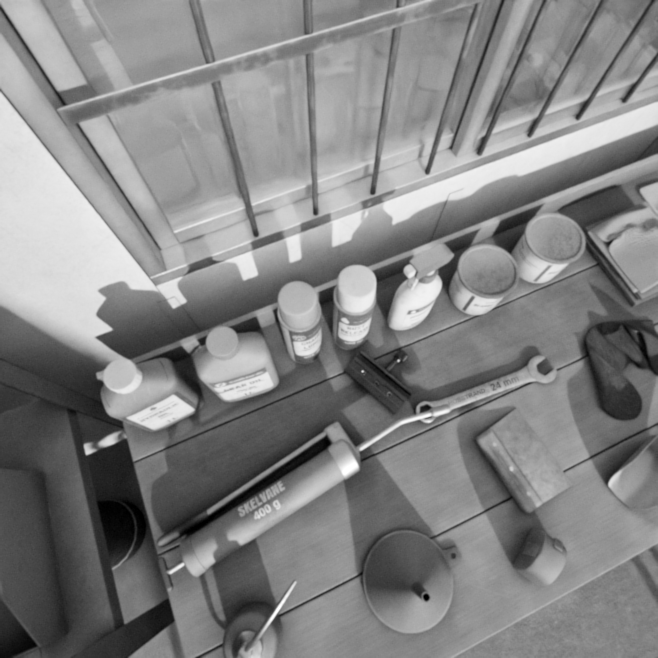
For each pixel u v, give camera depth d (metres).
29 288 0.624
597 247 0.895
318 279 0.976
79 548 0.658
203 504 0.731
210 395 0.799
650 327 0.848
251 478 0.746
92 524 0.672
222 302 0.888
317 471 0.698
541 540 0.664
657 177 0.986
